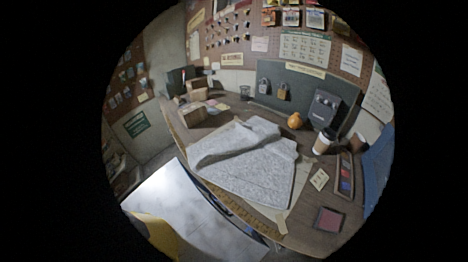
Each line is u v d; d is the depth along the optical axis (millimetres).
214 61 743
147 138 1037
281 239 124
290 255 370
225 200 206
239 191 224
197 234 130
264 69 478
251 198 210
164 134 1304
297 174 262
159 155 1267
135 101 686
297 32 272
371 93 177
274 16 250
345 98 277
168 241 75
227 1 329
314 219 148
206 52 730
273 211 184
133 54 341
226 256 95
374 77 127
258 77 533
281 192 219
